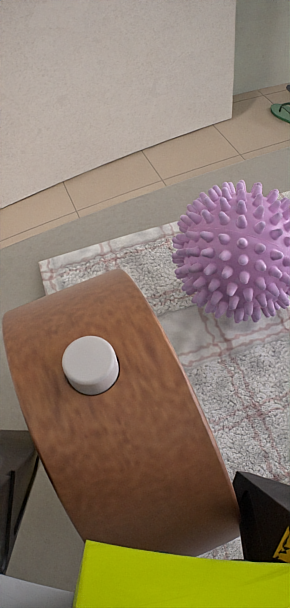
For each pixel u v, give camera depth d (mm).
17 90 1228
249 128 1704
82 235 274
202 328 230
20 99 1256
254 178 294
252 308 198
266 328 228
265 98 1822
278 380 212
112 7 1164
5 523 82
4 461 86
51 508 186
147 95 1472
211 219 195
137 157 1633
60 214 1496
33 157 1437
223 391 211
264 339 225
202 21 1335
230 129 1703
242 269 190
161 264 253
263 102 1805
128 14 1205
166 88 1485
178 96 1535
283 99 1817
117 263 255
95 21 1176
